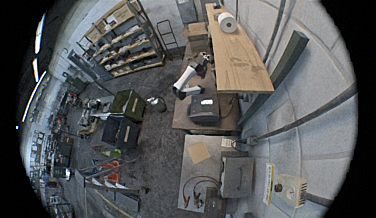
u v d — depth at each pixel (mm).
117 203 1483
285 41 197
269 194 254
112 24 1505
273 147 324
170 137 1887
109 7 1244
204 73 820
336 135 59
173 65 2717
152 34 2082
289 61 177
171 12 1631
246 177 430
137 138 2056
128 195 1479
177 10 1584
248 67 332
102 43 2233
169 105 2185
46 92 2831
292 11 108
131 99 1816
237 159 487
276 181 211
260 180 370
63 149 2257
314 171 97
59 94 3951
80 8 905
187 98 1075
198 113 797
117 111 2002
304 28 101
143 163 1791
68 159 2405
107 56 2380
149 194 1497
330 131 77
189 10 1499
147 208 1368
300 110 185
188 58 1313
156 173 1655
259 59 335
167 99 2265
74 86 3663
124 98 2205
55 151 1853
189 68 670
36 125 2039
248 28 463
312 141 129
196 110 823
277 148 293
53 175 1416
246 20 452
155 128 2044
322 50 74
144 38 1979
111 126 1825
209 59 1245
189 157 866
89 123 2698
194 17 1645
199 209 639
